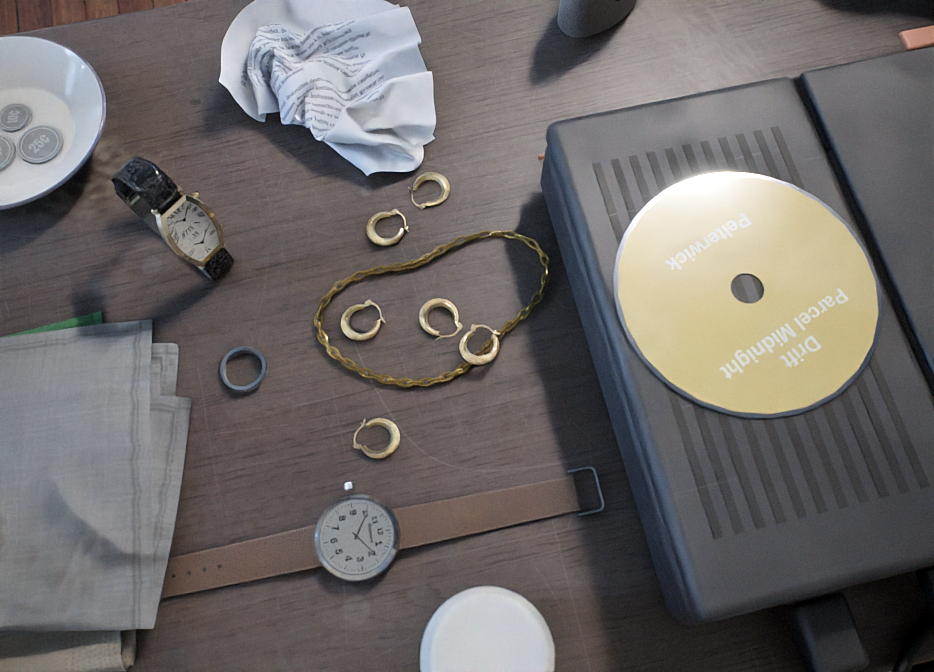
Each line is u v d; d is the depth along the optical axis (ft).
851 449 1.200
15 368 1.417
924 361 1.262
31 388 1.393
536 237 1.536
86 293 1.491
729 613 1.129
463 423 1.416
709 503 1.171
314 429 1.410
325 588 1.323
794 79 1.444
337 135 1.524
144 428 1.377
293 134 1.606
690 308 1.269
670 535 1.173
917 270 1.296
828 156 1.390
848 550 1.151
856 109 1.399
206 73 1.652
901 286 1.287
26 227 1.534
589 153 1.369
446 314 1.483
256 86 1.582
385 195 1.563
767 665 1.290
